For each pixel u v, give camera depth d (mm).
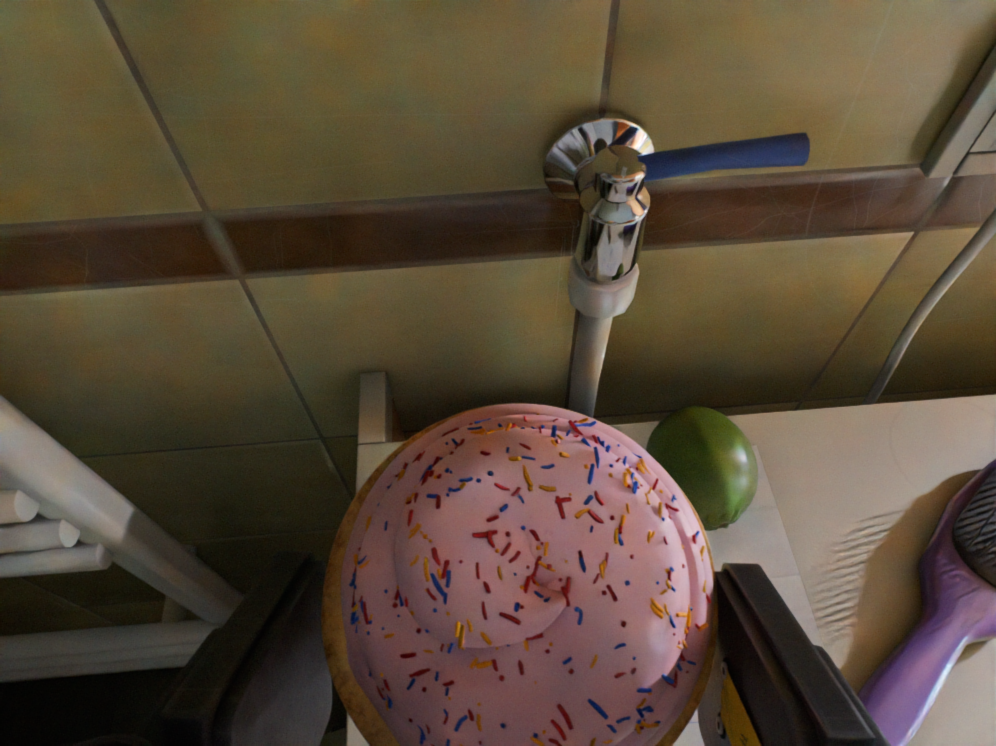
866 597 392
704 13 285
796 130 340
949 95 329
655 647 85
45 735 1163
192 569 555
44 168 322
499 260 403
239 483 618
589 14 282
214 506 655
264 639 89
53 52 276
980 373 560
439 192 354
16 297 394
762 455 441
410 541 87
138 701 1190
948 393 586
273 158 328
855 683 367
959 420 453
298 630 99
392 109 311
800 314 470
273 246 376
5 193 332
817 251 417
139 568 500
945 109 336
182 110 302
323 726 113
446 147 331
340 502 671
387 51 288
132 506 472
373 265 397
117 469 577
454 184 350
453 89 305
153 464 575
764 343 497
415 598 86
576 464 89
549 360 492
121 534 456
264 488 631
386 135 322
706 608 100
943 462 437
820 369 536
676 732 101
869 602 390
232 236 368
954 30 301
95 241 363
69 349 437
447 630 85
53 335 424
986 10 294
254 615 92
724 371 525
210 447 562
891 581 396
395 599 89
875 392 504
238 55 284
